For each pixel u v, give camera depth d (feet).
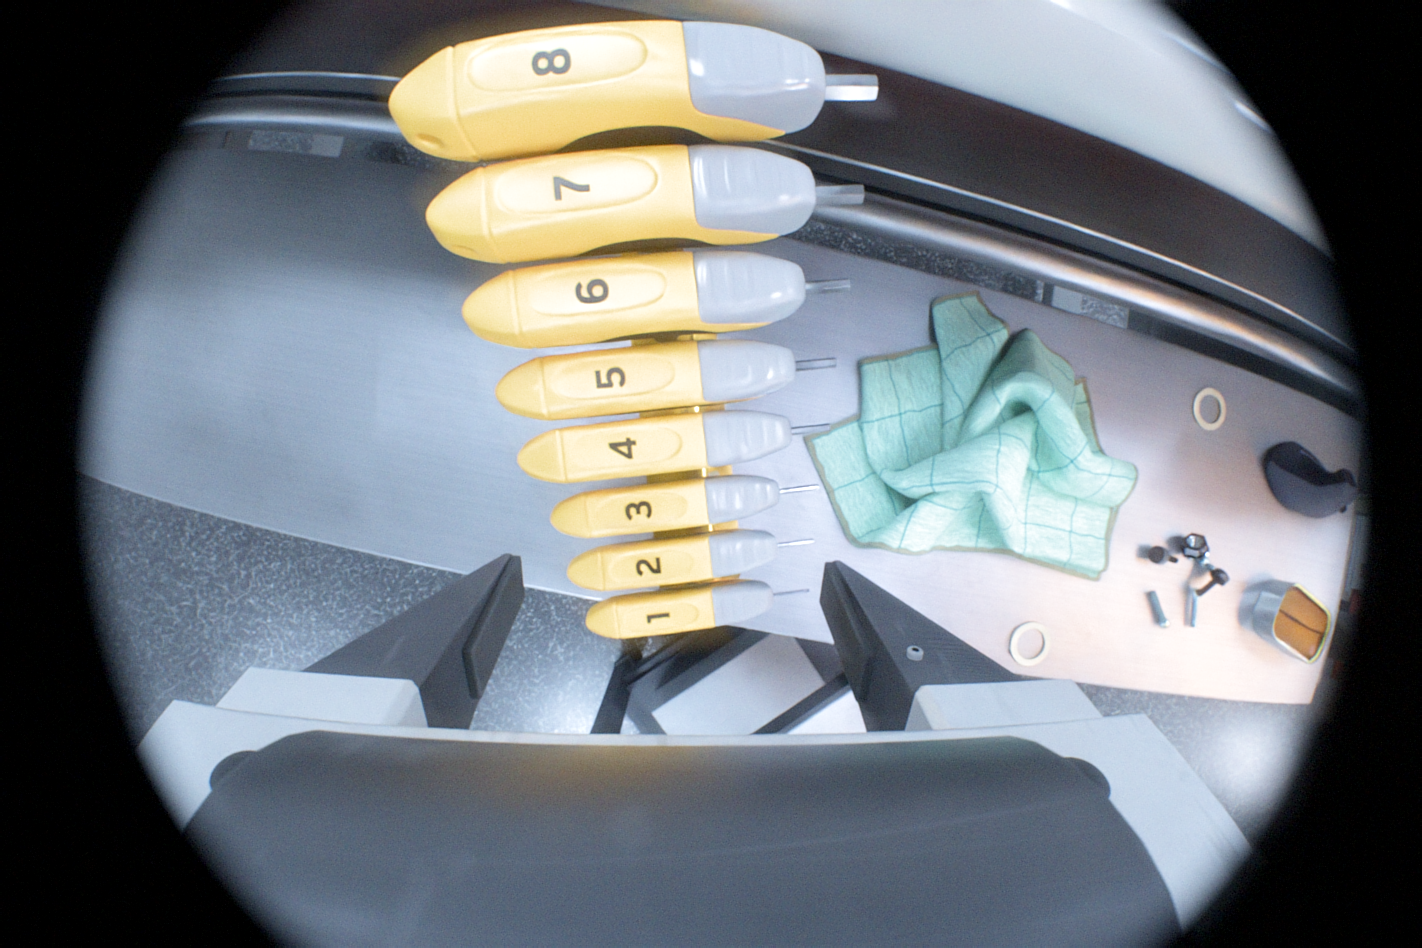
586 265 0.693
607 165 0.623
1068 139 1.482
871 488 1.485
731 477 0.907
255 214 1.381
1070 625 1.543
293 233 1.390
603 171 0.623
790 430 0.883
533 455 0.823
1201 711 4.755
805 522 1.491
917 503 1.380
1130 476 1.412
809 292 0.788
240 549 4.230
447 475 1.435
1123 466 1.399
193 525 4.198
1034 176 1.479
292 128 1.411
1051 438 1.358
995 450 1.313
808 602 1.498
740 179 0.643
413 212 1.409
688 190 0.632
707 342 0.793
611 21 1.402
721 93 0.572
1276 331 1.561
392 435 1.424
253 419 1.400
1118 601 1.550
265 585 4.251
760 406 1.475
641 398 0.779
